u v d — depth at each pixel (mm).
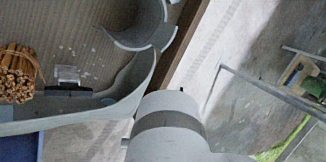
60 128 1235
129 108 366
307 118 4115
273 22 1790
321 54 2741
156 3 257
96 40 321
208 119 2097
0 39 258
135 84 386
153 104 187
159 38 255
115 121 1439
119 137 1547
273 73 2306
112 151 1590
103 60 346
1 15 246
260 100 2509
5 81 211
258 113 2693
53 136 1239
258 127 2967
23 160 964
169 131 136
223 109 2149
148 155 121
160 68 395
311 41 2376
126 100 346
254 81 1415
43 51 290
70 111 348
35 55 288
